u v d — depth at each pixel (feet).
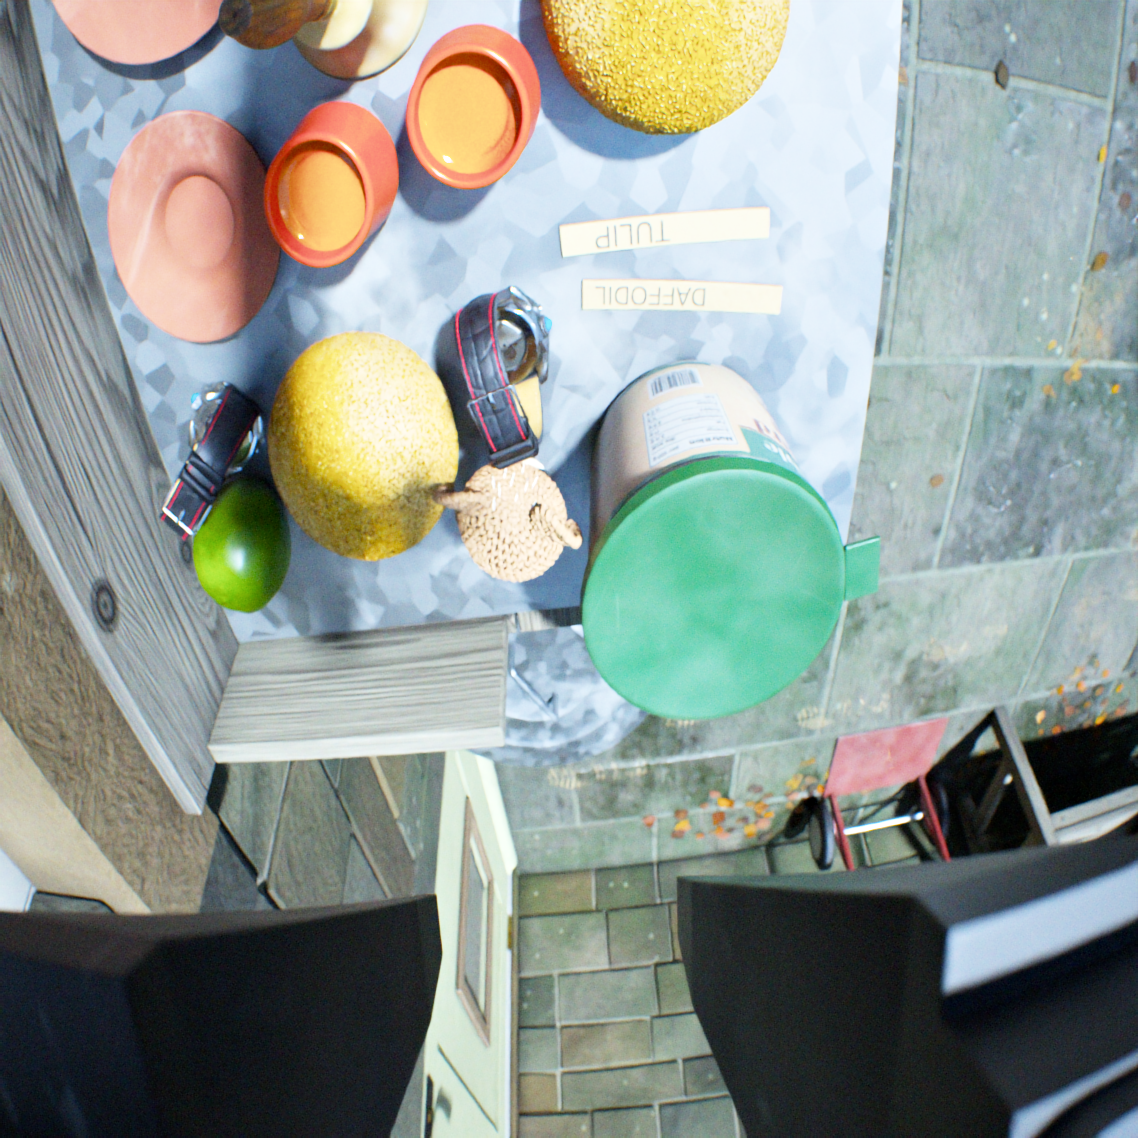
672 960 7.091
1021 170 3.553
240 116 1.046
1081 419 4.619
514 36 1.017
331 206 1.022
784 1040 0.227
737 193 1.185
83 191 1.068
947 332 4.255
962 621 5.863
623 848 7.660
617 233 1.220
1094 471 4.909
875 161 1.137
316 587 1.684
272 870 2.117
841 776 7.069
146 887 1.302
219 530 1.333
